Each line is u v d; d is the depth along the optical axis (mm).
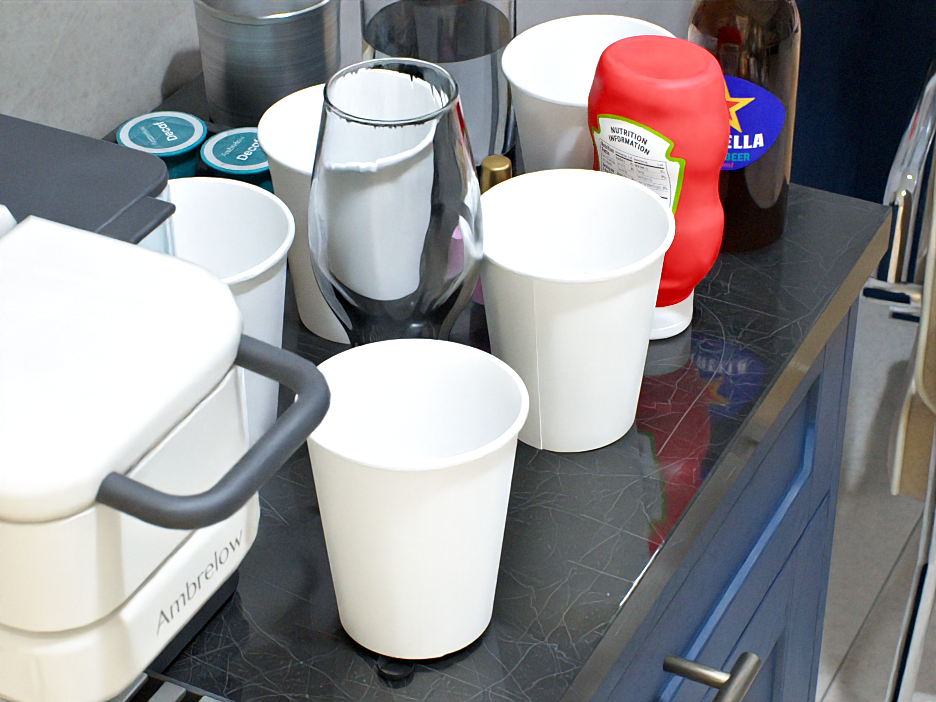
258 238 1067
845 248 1212
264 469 677
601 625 963
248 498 671
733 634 1220
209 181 1063
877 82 2813
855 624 2287
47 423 672
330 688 933
